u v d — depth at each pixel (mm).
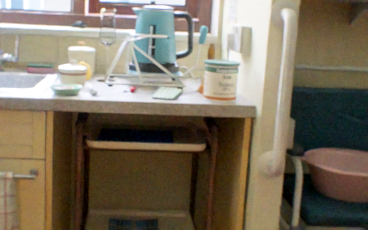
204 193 2168
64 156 1818
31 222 1523
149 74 1722
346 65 2106
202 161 2142
